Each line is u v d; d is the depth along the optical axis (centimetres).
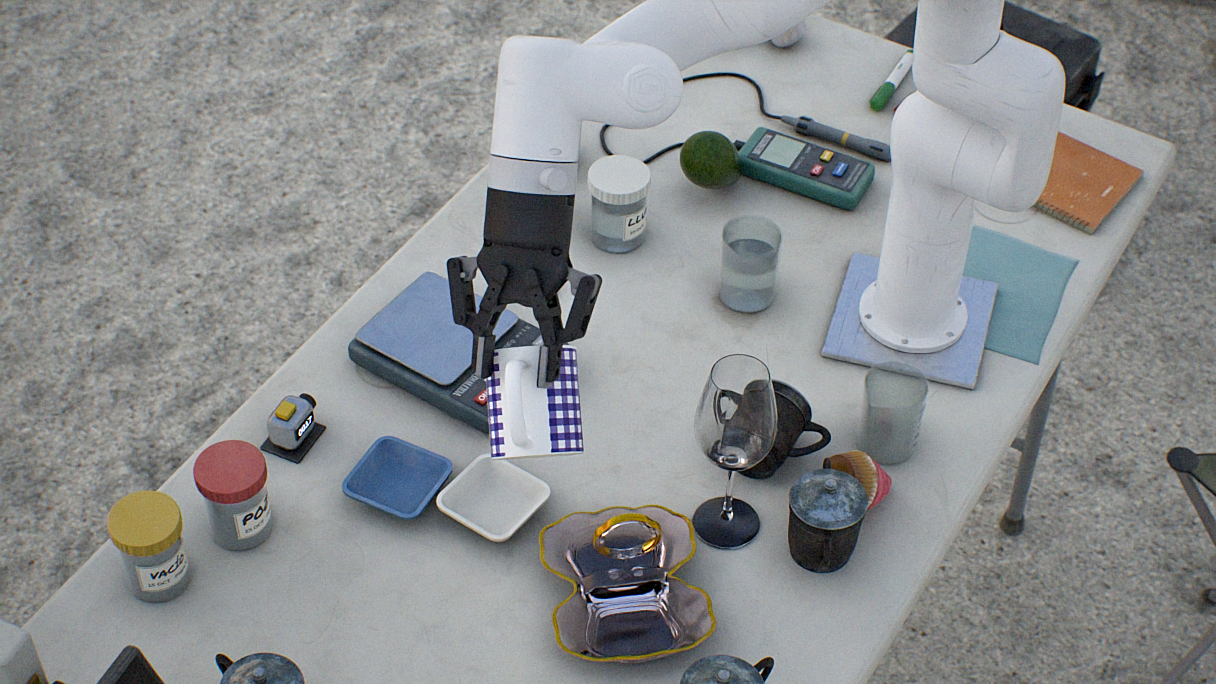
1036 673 272.4
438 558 192.3
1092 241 230.2
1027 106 184.2
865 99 249.3
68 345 315.6
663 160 238.9
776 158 235.0
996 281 224.4
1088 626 278.7
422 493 198.2
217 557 191.4
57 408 305.1
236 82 369.1
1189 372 317.9
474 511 196.7
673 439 205.0
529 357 164.3
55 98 364.7
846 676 183.0
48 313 321.1
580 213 231.2
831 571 192.3
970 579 284.9
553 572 187.7
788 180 233.5
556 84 156.7
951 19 181.9
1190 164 358.8
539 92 156.6
